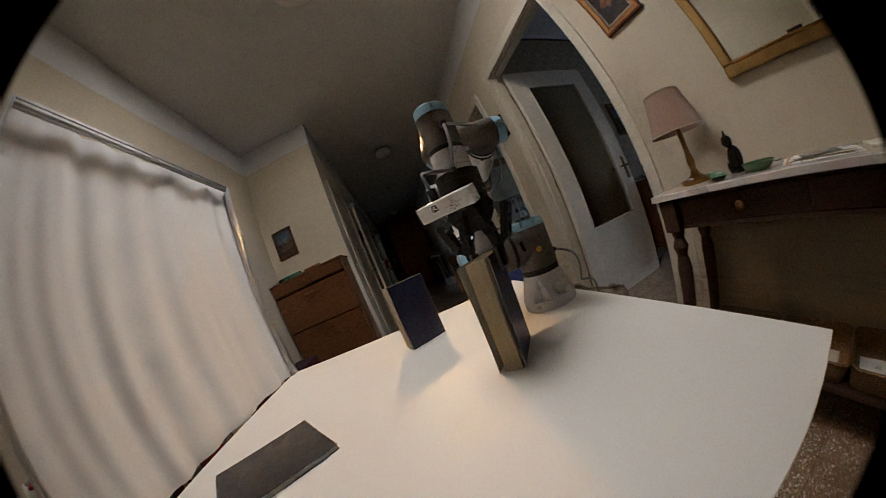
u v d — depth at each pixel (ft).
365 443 1.071
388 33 4.967
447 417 1.075
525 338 1.381
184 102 3.502
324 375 2.451
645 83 2.147
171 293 1.542
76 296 0.559
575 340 1.226
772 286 1.398
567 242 6.048
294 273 7.372
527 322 1.760
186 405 1.261
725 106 1.253
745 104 0.982
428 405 1.239
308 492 0.783
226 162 6.103
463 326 2.301
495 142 1.577
